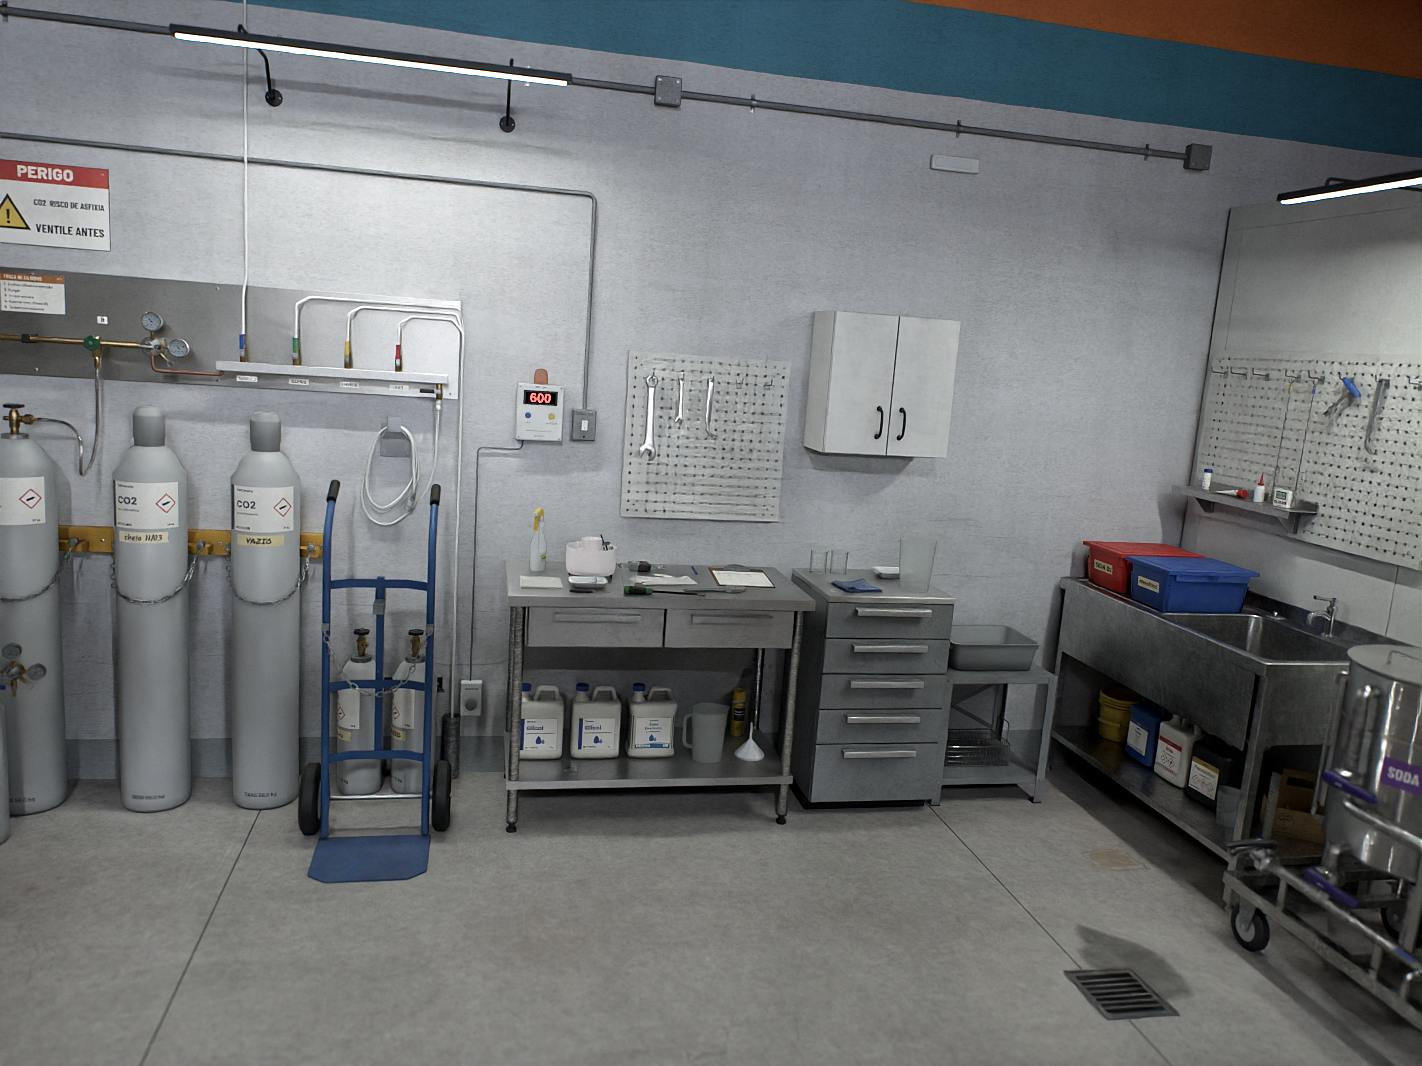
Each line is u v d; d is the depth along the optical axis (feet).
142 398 12.551
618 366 13.653
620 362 13.650
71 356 12.277
